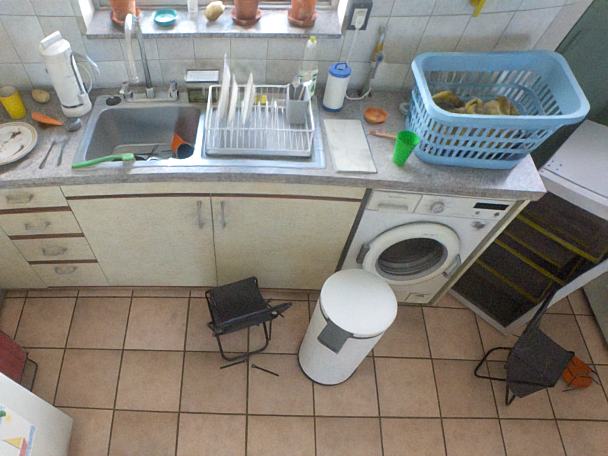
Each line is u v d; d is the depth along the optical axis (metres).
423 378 1.929
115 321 2.080
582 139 1.422
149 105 1.452
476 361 1.962
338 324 1.388
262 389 1.919
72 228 1.596
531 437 1.795
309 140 1.334
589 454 1.756
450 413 1.853
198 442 1.821
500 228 1.472
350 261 1.773
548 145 1.679
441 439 1.804
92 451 1.807
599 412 1.839
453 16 1.246
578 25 1.279
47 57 1.224
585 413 1.838
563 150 1.400
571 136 1.431
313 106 1.436
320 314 1.472
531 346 1.626
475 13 1.181
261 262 1.807
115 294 2.148
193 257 1.787
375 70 1.332
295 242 1.657
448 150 1.229
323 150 1.322
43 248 1.725
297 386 1.922
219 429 1.844
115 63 1.425
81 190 1.389
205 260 1.807
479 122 1.091
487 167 1.290
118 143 1.603
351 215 1.477
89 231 1.616
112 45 1.362
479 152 1.225
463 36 1.297
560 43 1.325
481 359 1.966
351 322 1.383
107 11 1.367
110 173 1.295
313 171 1.282
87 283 2.013
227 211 1.494
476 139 1.173
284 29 1.294
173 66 1.435
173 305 2.112
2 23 1.309
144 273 1.920
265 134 1.364
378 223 1.518
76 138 1.383
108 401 1.904
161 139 1.592
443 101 1.230
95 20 1.341
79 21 1.293
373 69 1.369
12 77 1.477
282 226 1.564
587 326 2.040
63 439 1.675
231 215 1.515
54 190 1.385
